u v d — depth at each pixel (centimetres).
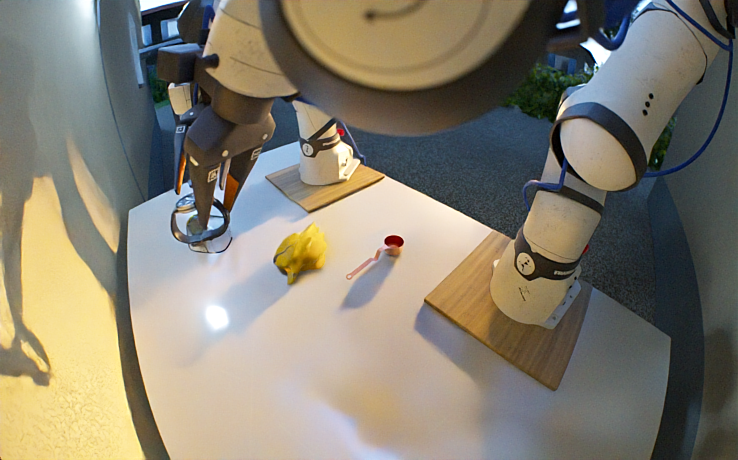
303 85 7.8
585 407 26.4
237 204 72.7
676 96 13.3
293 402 31.6
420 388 33.7
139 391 31.7
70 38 29.1
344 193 74.8
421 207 71.1
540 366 33.2
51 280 19.6
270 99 19.4
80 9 30.3
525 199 48.3
